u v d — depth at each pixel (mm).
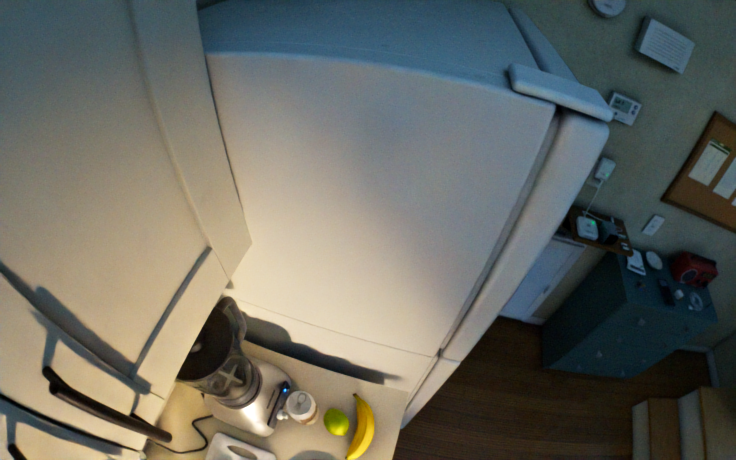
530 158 298
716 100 708
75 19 118
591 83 882
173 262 298
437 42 338
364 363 814
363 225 430
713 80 669
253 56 289
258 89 316
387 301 553
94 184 182
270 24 370
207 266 351
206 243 352
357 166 362
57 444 136
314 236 474
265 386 649
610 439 1399
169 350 296
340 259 499
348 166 365
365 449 659
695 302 1085
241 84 315
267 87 312
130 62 180
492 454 1399
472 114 283
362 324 643
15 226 118
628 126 932
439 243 418
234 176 425
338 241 468
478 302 494
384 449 682
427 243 424
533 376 1698
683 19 594
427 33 365
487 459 1381
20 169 115
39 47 101
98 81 158
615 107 881
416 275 479
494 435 1469
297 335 792
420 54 299
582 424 1482
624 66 796
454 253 424
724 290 1266
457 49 327
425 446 1430
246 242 434
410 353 694
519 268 413
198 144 286
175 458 589
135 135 211
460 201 361
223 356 449
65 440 146
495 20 503
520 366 1742
